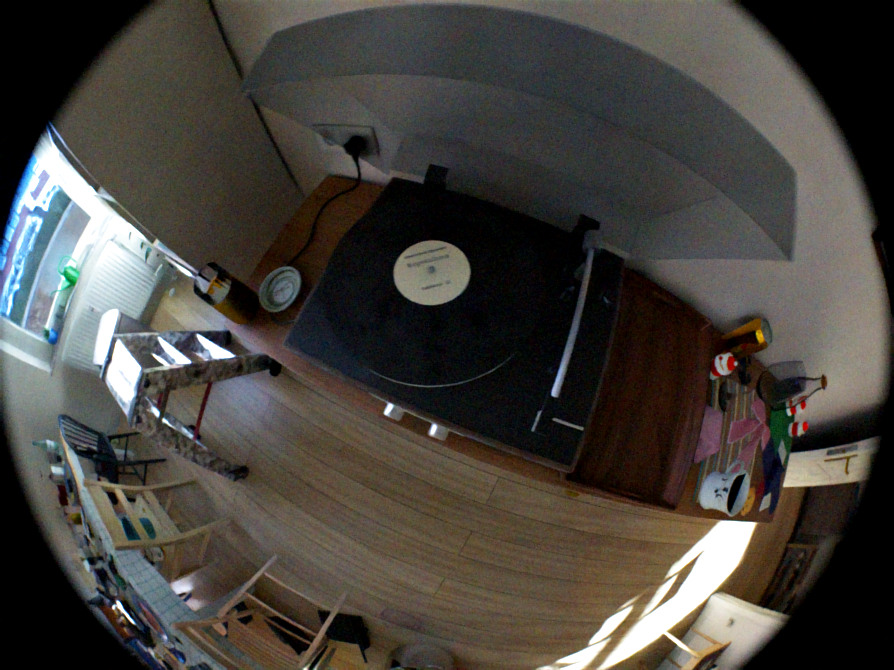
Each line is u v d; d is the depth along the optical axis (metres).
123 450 1.030
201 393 1.284
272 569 0.977
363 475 1.171
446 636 0.869
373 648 0.823
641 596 0.850
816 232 0.124
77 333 0.695
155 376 0.598
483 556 1.038
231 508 1.081
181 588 0.790
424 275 0.375
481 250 0.386
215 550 0.973
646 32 0.113
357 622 0.864
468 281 0.371
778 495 0.295
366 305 0.364
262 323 0.488
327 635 0.832
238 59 0.269
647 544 0.977
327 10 0.188
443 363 0.339
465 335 0.349
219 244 0.531
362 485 1.156
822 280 0.156
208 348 1.064
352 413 1.260
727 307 0.411
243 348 1.365
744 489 0.275
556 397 0.291
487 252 0.385
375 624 0.894
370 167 0.557
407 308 0.361
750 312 0.369
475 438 0.333
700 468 0.375
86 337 0.785
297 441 1.216
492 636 0.859
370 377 0.356
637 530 1.016
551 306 0.381
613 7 0.103
